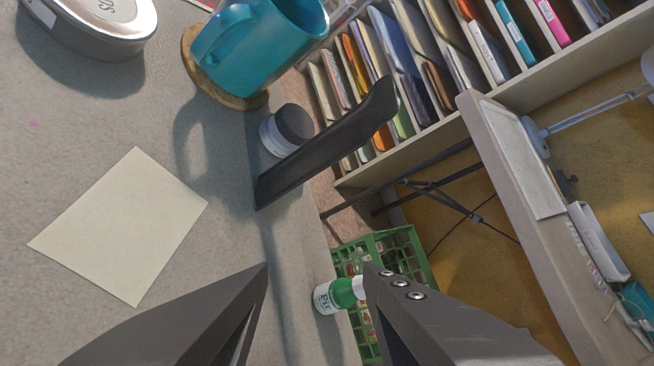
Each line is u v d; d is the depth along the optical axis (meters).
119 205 0.241
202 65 0.300
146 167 0.264
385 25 1.571
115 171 0.248
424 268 1.475
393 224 1.846
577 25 1.389
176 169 0.281
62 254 0.209
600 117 1.329
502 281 1.515
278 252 0.314
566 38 1.096
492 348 0.072
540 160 1.200
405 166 1.679
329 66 1.690
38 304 0.195
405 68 1.519
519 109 1.411
